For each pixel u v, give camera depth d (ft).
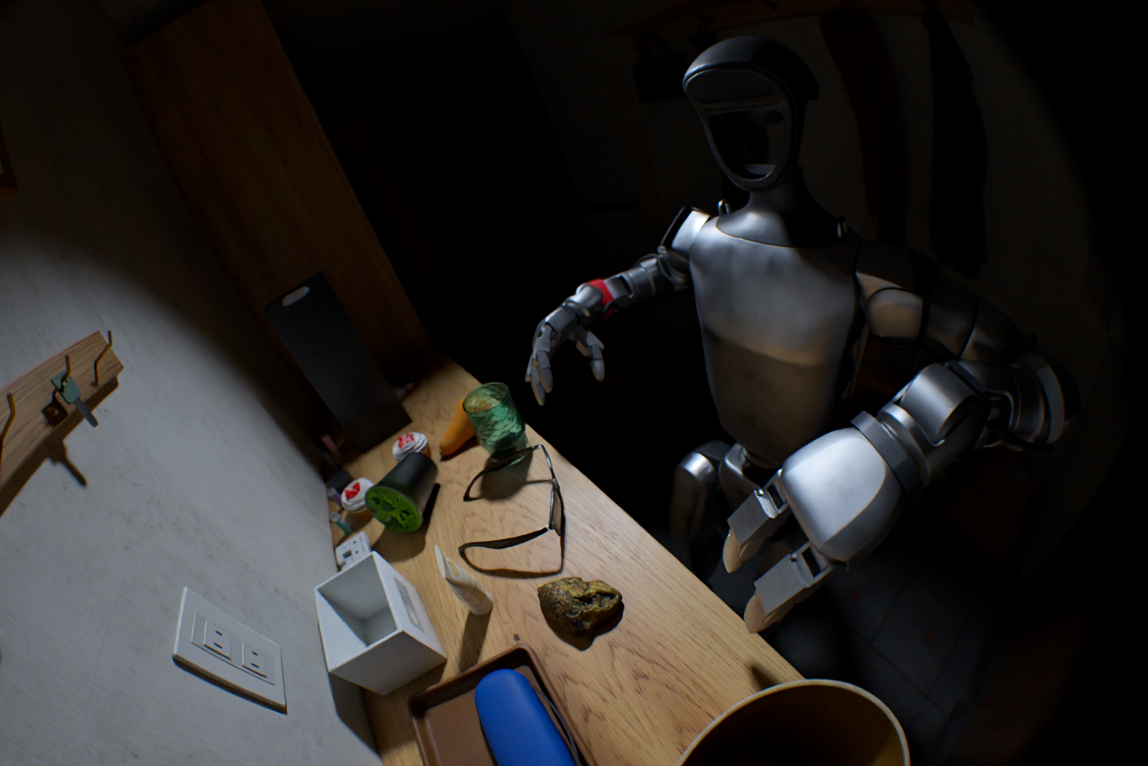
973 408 0.328
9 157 0.322
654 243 6.119
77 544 0.475
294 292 1.974
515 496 1.755
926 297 0.513
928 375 0.421
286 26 2.890
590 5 3.424
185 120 1.808
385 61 5.810
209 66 1.654
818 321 0.837
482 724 0.913
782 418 1.158
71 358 0.617
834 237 0.745
